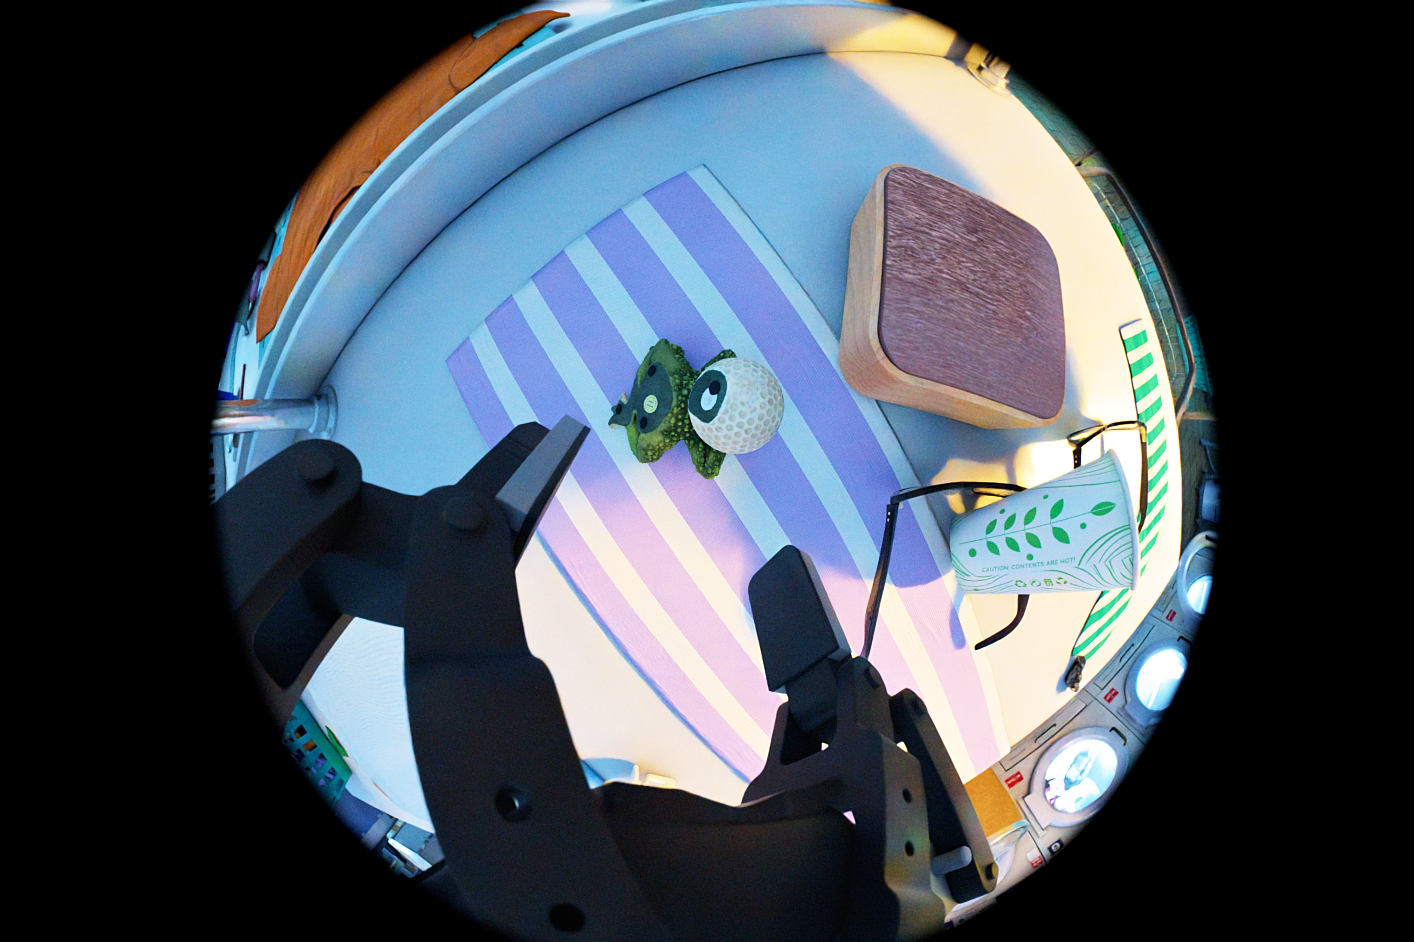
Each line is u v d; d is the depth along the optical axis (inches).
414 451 8.88
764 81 6.65
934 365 5.52
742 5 3.78
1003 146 6.17
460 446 8.73
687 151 7.25
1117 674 38.08
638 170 7.41
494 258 7.95
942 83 5.87
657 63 5.60
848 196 7.19
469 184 6.85
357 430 8.99
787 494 8.21
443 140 4.86
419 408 8.68
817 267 7.55
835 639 2.70
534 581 9.09
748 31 4.89
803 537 8.32
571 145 7.33
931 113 6.32
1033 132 5.65
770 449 8.11
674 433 6.53
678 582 8.67
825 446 8.01
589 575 8.76
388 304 8.31
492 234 7.85
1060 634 8.32
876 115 6.59
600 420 8.26
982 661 8.53
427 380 8.55
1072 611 8.19
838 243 7.42
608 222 7.53
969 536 6.67
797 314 7.67
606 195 7.56
